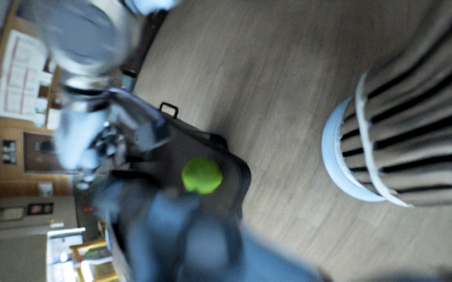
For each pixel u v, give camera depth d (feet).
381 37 1.830
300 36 2.851
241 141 3.481
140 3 0.176
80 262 1.734
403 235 1.423
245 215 3.214
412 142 0.356
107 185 0.181
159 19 7.549
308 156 2.626
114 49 0.213
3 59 2.832
